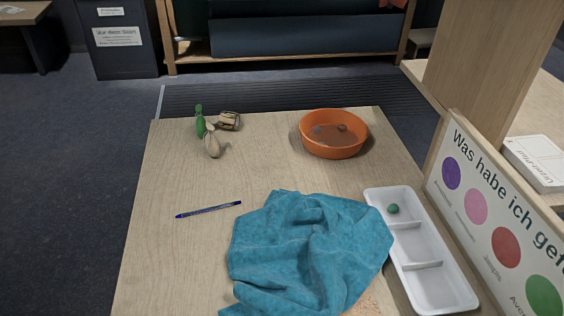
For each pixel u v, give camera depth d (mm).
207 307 669
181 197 875
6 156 2084
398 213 851
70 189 1901
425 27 3467
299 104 2582
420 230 813
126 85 2729
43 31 2819
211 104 2549
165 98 2592
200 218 828
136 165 2056
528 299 599
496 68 729
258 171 953
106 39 2587
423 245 784
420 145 2267
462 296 686
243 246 758
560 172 709
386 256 731
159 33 2983
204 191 893
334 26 2823
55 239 1661
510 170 628
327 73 2962
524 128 860
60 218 1753
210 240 782
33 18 2535
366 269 693
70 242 1650
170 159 980
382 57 3220
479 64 777
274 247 735
